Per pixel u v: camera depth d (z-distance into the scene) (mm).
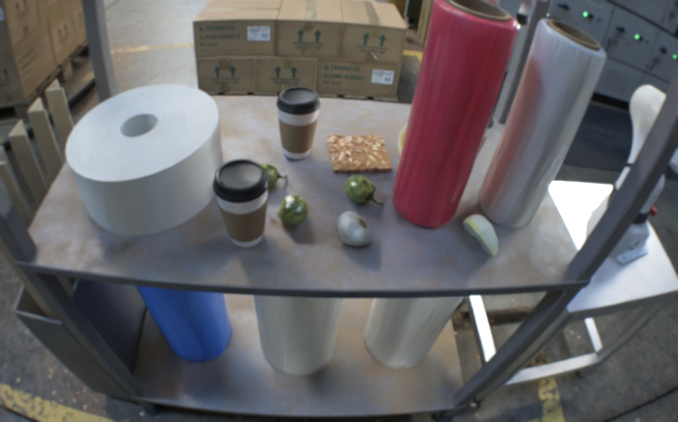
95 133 503
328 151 670
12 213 405
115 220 489
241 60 1764
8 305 1078
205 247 510
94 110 546
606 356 984
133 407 952
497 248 532
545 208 623
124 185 447
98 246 488
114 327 845
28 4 1442
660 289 727
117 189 449
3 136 1652
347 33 1696
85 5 557
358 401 932
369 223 565
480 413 1042
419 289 495
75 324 578
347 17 1708
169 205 501
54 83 639
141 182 453
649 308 830
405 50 2779
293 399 921
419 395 951
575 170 1965
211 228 533
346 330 1076
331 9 1780
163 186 476
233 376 946
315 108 581
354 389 955
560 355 1183
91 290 739
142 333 991
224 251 509
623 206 417
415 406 928
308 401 921
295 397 926
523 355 836
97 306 763
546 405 1050
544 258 545
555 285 514
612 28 2187
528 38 653
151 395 869
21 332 1022
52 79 1891
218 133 552
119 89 2149
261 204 467
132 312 970
